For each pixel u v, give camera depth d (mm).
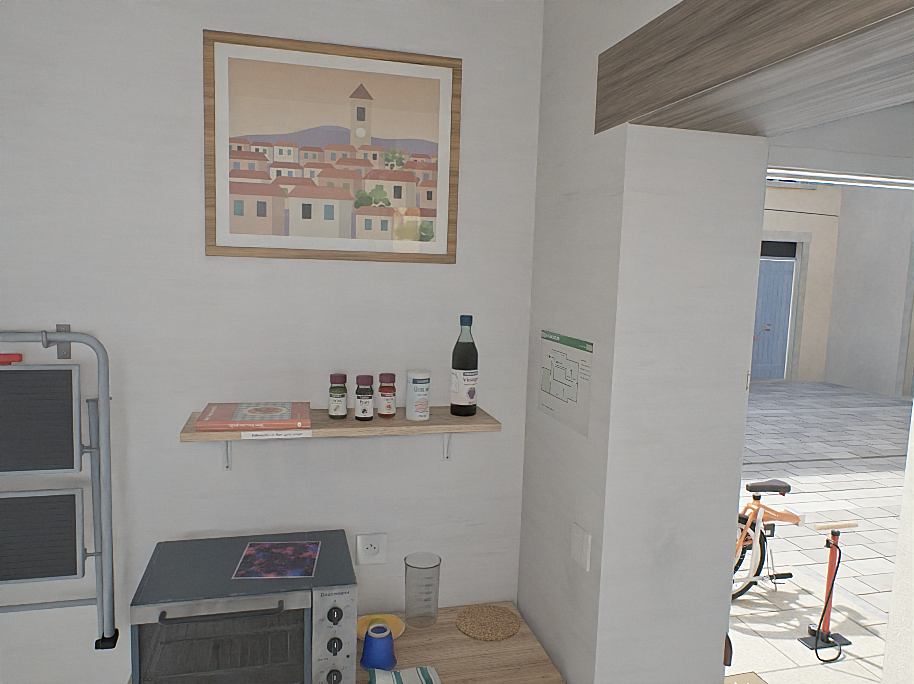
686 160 1342
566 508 1577
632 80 1282
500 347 1799
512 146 1740
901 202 10305
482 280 1763
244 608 1338
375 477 1754
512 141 1739
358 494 1748
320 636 1385
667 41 1166
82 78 1475
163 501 1626
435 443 1785
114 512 1601
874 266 10772
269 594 1353
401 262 1703
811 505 5364
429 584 1701
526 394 1834
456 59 1658
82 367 1545
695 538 1457
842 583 3998
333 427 1508
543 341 1712
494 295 1777
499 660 1593
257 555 1518
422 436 1773
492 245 1759
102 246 1525
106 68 1485
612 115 1359
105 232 1524
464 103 1695
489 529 1855
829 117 1197
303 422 1481
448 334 1758
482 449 1821
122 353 1563
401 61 1626
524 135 1745
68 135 1482
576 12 1527
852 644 3333
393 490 1771
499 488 1848
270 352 1648
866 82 977
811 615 3606
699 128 1322
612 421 1371
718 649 1509
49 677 1609
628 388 1371
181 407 1611
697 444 1429
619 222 1331
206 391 1621
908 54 850
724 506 1466
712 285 1392
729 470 1458
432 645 1647
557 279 1630
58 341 1425
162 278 1566
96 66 1479
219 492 1658
